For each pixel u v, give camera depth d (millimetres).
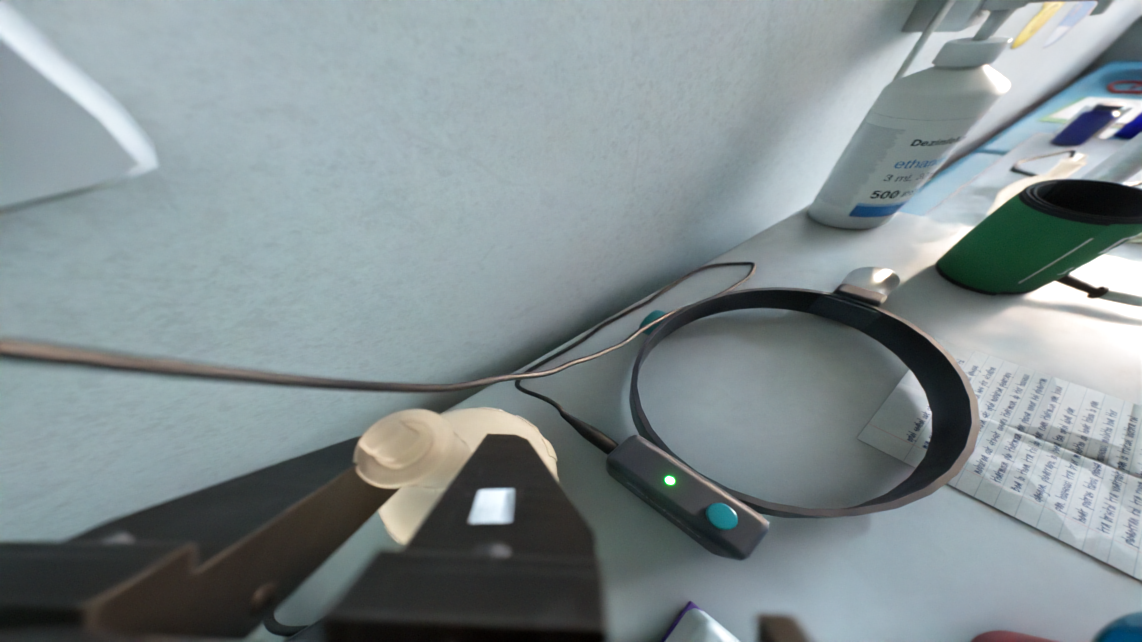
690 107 222
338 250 155
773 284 304
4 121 64
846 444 199
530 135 171
